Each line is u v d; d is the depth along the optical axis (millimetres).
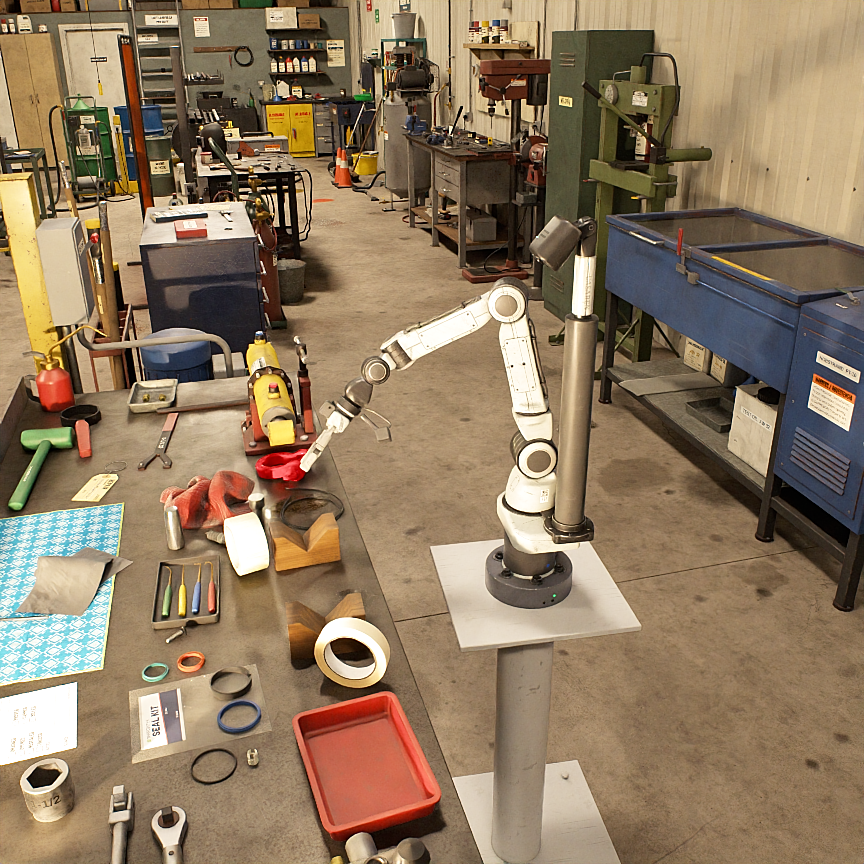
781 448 2991
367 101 12951
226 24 13170
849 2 3420
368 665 1317
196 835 1034
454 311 1469
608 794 2143
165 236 3459
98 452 2010
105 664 1323
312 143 13628
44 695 1258
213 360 2759
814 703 2421
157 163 10345
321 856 1006
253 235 3447
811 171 3769
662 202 4395
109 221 9120
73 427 2135
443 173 7105
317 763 1134
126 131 10590
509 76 6099
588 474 3715
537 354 1466
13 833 1035
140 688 1273
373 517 3407
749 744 2285
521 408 1503
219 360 2757
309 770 1082
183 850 1014
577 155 5115
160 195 10504
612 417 4263
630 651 2645
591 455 3882
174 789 1099
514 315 1426
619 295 4058
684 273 3433
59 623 1414
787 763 2221
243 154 7032
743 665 2575
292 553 1547
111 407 2257
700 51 4468
